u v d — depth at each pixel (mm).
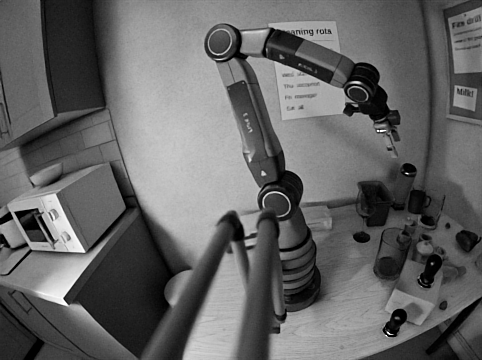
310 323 457
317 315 476
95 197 700
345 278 575
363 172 936
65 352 791
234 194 957
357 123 846
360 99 318
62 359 733
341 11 659
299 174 930
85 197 642
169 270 1142
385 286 500
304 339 416
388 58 730
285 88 786
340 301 501
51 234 558
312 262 482
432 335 703
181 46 708
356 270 593
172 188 937
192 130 841
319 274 565
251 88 374
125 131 826
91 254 597
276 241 237
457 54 532
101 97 742
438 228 643
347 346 368
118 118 802
